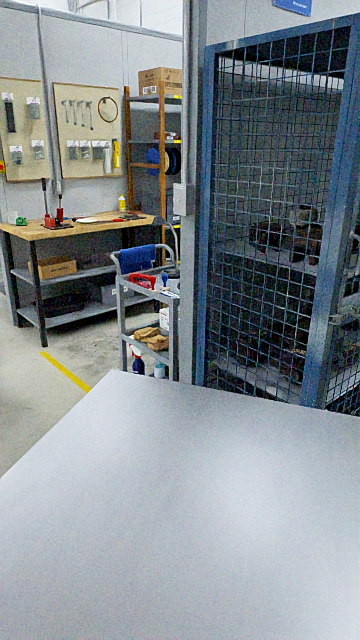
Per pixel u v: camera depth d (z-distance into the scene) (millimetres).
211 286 1836
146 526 555
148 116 3987
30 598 467
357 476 640
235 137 1669
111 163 3853
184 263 1765
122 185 4025
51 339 3487
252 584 483
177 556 515
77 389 2787
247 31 1551
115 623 443
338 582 486
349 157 1143
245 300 1957
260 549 525
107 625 441
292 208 1990
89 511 577
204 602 464
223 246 1695
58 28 3253
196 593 473
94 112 3608
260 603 463
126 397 834
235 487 618
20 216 3488
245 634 434
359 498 601
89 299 3865
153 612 454
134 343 2258
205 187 1574
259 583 484
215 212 1580
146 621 445
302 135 1936
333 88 1916
